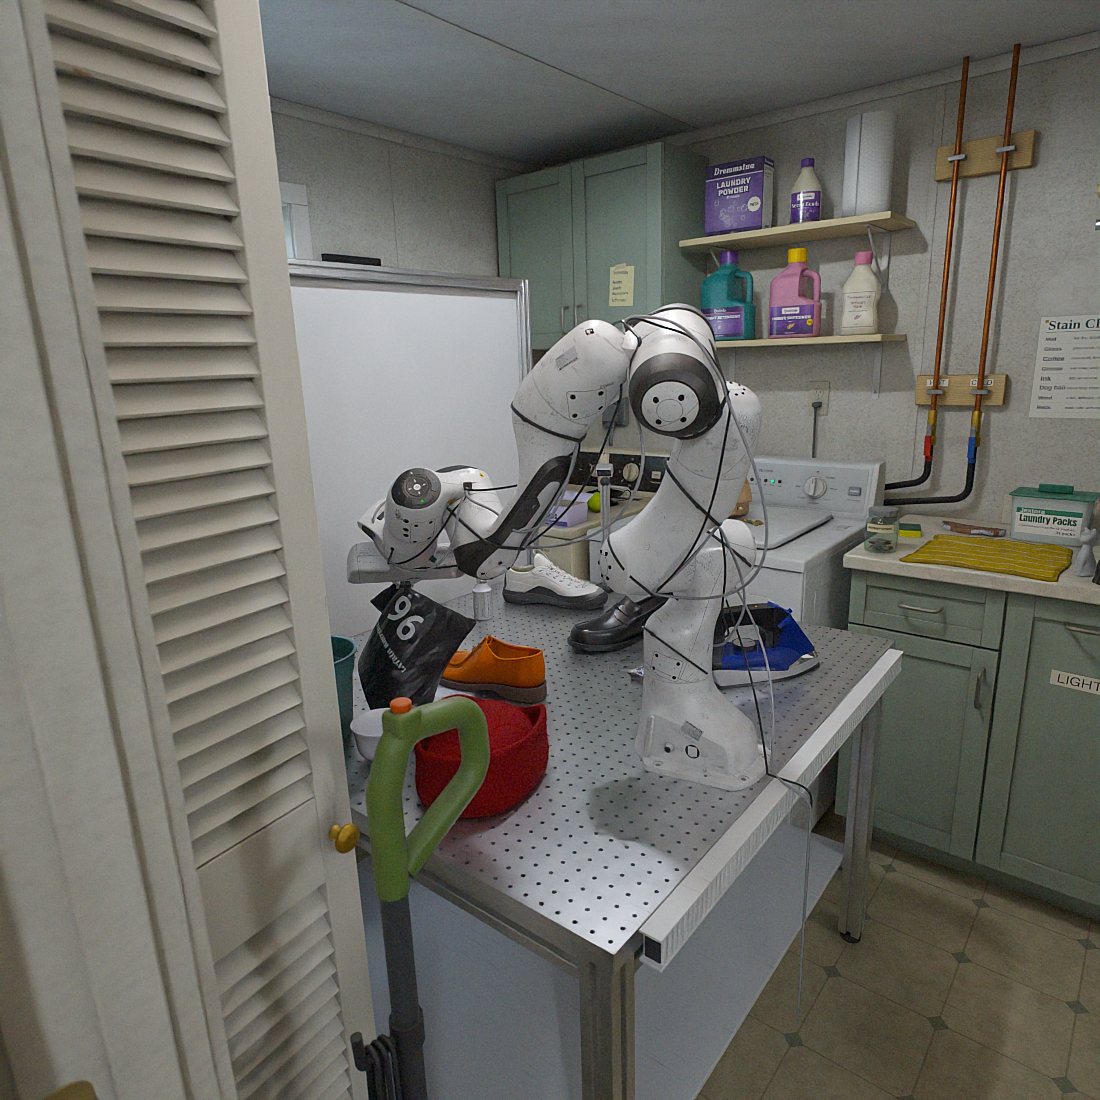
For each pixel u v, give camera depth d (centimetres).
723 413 94.1
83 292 34.9
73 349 34.5
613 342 92.6
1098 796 174.9
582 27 177.3
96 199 59.0
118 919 38.5
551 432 98.1
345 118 233.5
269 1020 80.8
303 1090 87.1
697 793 111.3
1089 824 177.3
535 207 274.6
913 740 199.9
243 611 72.2
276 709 76.8
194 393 66.5
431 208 265.5
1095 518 210.2
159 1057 41.3
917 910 193.9
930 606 189.8
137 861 38.9
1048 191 202.9
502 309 206.3
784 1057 154.8
